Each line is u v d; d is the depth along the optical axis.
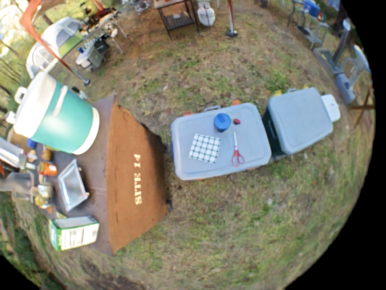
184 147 0.762
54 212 0.424
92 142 0.518
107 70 2.408
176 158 0.742
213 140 0.707
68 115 0.390
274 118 0.624
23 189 0.506
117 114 0.617
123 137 0.623
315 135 0.426
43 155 0.550
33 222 1.453
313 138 0.426
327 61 0.701
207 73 1.500
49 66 5.669
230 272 0.428
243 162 0.584
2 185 0.322
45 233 1.206
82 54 2.379
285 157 0.795
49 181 0.534
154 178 0.836
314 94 0.506
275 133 0.636
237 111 0.731
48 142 0.356
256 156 0.579
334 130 0.526
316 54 0.857
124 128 0.650
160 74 1.777
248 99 1.176
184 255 0.710
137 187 0.615
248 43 1.482
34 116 0.274
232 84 1.315
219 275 0.446
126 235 0.398
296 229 0.376
